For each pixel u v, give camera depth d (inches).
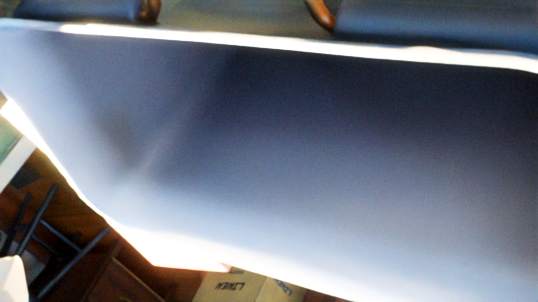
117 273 111.66
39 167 106.93
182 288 121.44
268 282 87.87
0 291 6.07
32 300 104.26
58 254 118.53
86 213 113.74
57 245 127.62
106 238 118.97
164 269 117.87
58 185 109.17
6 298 5.94
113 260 111.42
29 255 124.38
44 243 117.35
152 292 117.19
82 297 107.65
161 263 24.07
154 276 123.37
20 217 115.56
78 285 111.41
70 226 122.86
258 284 87.69
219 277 94.33
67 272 109.30
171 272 117.43
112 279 110.87
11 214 122.10
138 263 121.69
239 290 89.38
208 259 21.73
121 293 111.74
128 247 117.43
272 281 88.40
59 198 113.90
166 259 23.51
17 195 122.75
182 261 22.95
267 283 87.72
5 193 121.78
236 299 88.45
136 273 126.81
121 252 121.24
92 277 110.20
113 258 112.60
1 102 11.93
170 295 119.52
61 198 113.46
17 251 105.19
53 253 118.25
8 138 52.13
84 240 125.48
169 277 119.99
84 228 120.15
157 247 22.99
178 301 128.38
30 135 24.68
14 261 6.55
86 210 112.52
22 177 109.23
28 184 110.22
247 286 88.88
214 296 91.99
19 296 6.62
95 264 112.78
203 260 22.00
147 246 23.36
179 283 120.07
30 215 124.59
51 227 108.32
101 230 116.88
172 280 120.52
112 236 116.72
